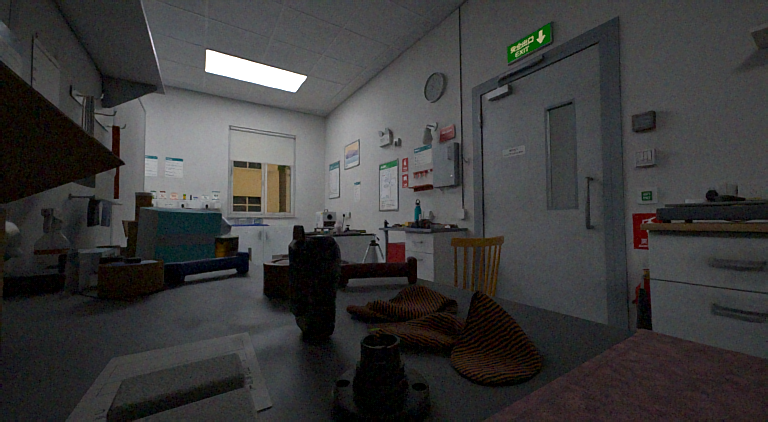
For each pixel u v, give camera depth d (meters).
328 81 4.302
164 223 1.027
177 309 0.401
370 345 0.203
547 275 2.069
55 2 1.039
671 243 1.115
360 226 4.449
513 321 0.269
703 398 0.189
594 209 1.831
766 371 0.221
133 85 1.604
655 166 1.594
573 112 1.943
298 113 5.490
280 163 5.308
